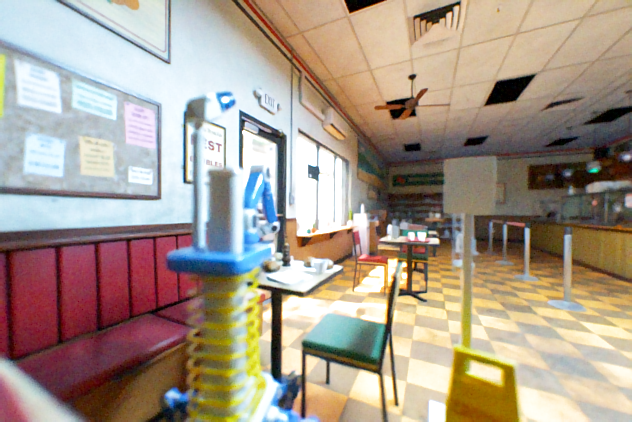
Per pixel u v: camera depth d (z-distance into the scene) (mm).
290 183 3452
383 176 10244
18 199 1171
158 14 1747
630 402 1481
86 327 1306
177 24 1892
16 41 1160
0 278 1056
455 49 3429
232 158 2434
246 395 928
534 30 3059
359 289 3577
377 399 1488
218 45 2258
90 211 1420
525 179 9183
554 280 4141
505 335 2275
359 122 6295
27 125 1184
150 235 1605
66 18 1317
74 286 1272
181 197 1940
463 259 1180
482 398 880
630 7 2713
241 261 884
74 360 1092
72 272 1268
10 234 1148
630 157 4477
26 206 1195
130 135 1590
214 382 950
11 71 1137
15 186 1152
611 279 4234
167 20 1807
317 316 2650
